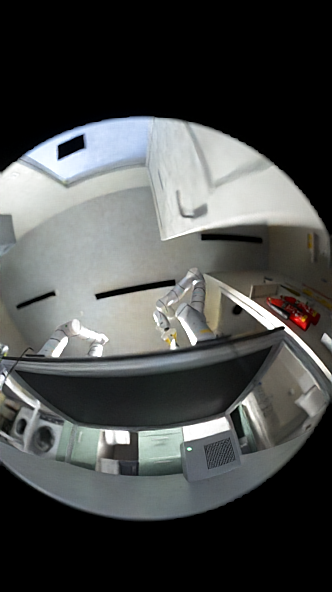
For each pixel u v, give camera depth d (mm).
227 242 1824
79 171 1114
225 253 1934
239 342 465
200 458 428
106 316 2602
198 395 694
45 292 2277
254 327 2822
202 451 464
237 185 140
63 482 185
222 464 348
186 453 479
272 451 226
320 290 761
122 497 170
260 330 2607
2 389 1225
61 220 1592
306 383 921
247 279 1586
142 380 573
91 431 1207
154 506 107
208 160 161
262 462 178
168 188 571
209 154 138
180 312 828
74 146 710
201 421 998
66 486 158
